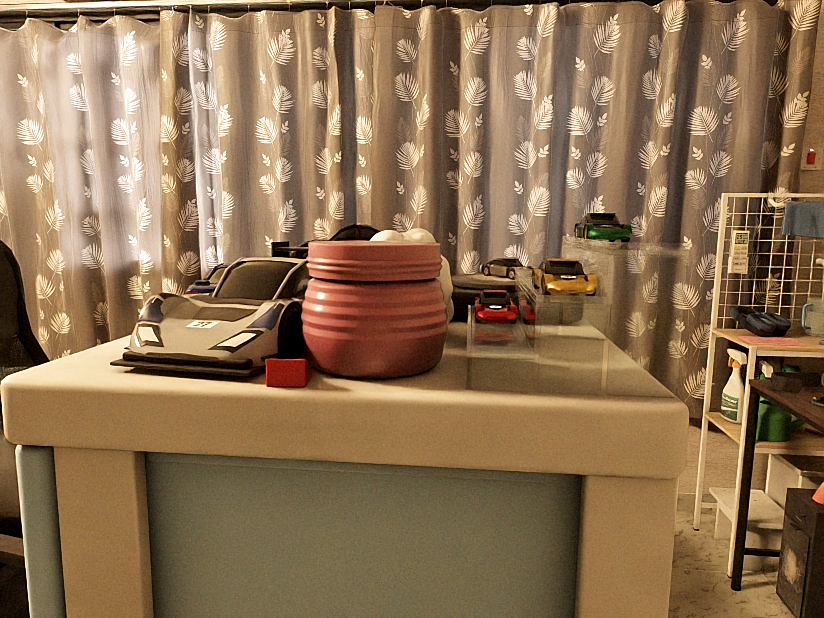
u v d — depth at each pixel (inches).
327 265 14.12
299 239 101.60
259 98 97.78
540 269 15.27
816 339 83.78
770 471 91.14
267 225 100.79
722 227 89.13
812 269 94.94
